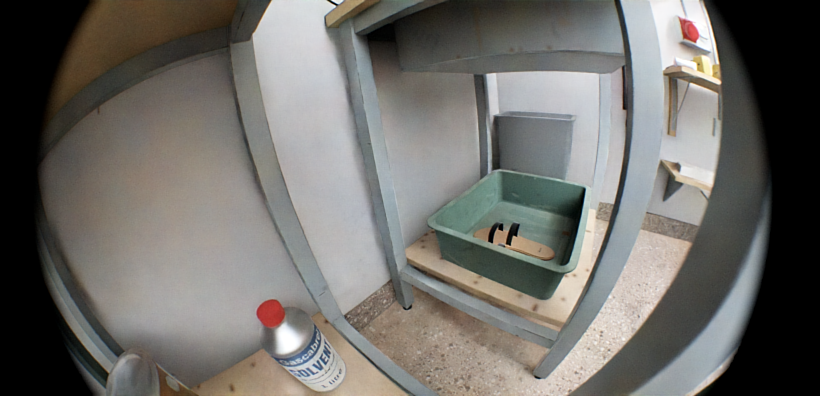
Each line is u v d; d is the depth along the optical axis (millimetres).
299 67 379
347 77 421
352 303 605
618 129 687
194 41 179
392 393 280
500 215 721
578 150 875
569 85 782
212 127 290
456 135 827
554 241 544
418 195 728
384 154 487
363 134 460
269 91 351
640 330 52
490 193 756
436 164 767
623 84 532
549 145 778
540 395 333
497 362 461
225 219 336
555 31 222
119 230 168
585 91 738
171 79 208
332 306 456
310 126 430
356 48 377
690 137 389
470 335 561
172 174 249
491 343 520
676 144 467
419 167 705
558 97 846
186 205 276
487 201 746
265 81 340
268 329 232
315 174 462
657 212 627
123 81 108
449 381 442
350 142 509
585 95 747
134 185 192
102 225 135
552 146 770
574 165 917
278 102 370
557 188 638
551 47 239
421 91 645
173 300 253
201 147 282
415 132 661
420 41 384
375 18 316
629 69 129
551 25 221
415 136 665
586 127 804
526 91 947
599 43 184
